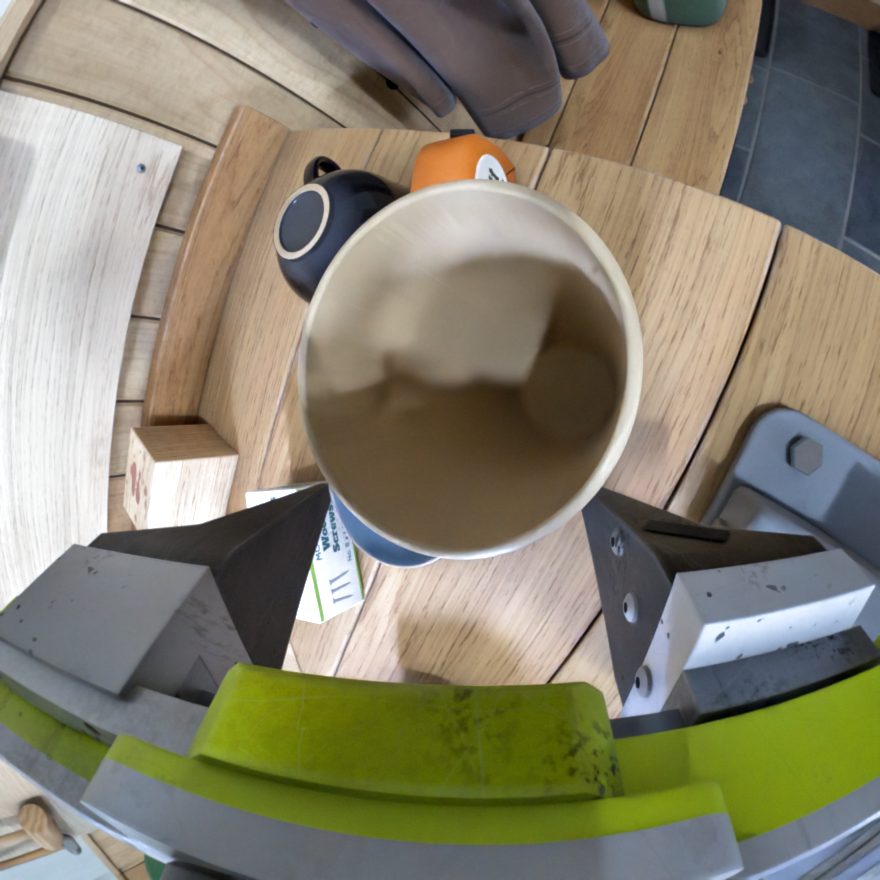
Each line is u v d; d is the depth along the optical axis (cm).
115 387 31.5
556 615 23.7
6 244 18.1
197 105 26.9
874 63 46.1
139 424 38.5
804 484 15.5
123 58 19.0
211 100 27.6
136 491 32.7
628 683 7.0
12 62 11.7
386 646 30.3
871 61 45.7
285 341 33.8
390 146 27.7
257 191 34.5
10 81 12.7
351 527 26.4
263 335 35.3
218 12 22.0
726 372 18.5
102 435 32.1
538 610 24.2
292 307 33.3
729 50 43.4
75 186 20.5
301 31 29.1
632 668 6.9
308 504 10.8
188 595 5.6
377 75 39.1
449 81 28.2
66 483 30.2
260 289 35.4
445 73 27.1
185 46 22.3
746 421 18.1
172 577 5.9
